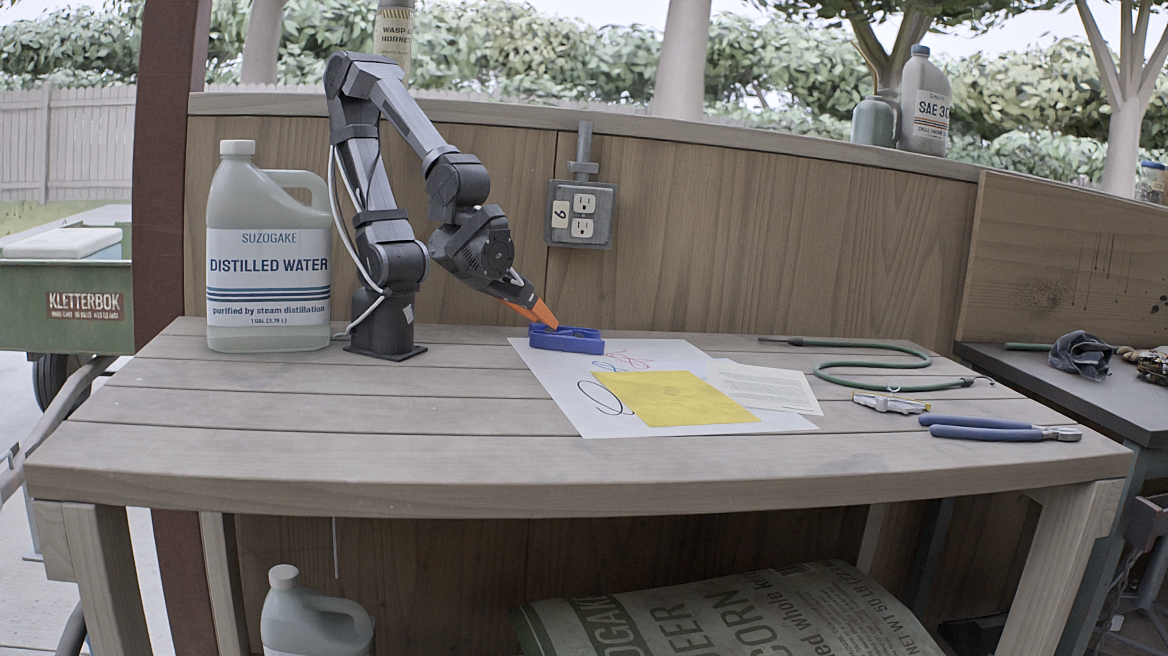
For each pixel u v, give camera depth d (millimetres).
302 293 1035
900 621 1206
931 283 1516
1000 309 1522
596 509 747
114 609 660
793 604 1258
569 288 1353
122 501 641
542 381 1029
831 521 1601
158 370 911
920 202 1466
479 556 1439
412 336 1089
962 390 1161
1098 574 1107
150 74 1107
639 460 800
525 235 1313
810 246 1434
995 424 975
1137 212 1563
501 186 1284
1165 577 1878
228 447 720
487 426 854
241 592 1301
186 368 932
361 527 1374
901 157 1428
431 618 1450
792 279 1442
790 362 1238
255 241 990
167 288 1200
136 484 640
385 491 696
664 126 1315
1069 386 1242
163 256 1186
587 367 1111
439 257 968
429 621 1451
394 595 1421
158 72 1110
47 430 1871
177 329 1101
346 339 1139
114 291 2216
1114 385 1278
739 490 778
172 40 1102
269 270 1008
